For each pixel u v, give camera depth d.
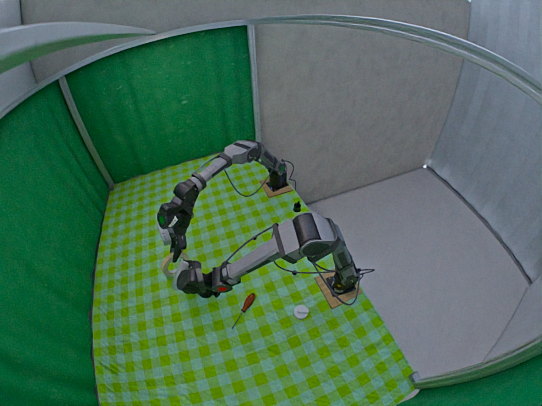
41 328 0.364
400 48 1.291
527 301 0.909
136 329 0.639
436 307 1.305
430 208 2.037
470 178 1.963
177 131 1.215
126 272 0.806
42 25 0.055
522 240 1.308
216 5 0.838
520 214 1.325
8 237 0.346
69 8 0.516
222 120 1.277
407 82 1.540
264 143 1.535
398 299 1.413
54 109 0.688
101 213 1.037
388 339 0.584
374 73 1.400
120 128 1.055
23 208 0.452
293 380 0.530
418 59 1.398
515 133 1.216
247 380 0.536
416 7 1.043
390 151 2.089
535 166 1.043
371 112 1.654
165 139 1.211
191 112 1.169
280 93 1.312
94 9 0.600
